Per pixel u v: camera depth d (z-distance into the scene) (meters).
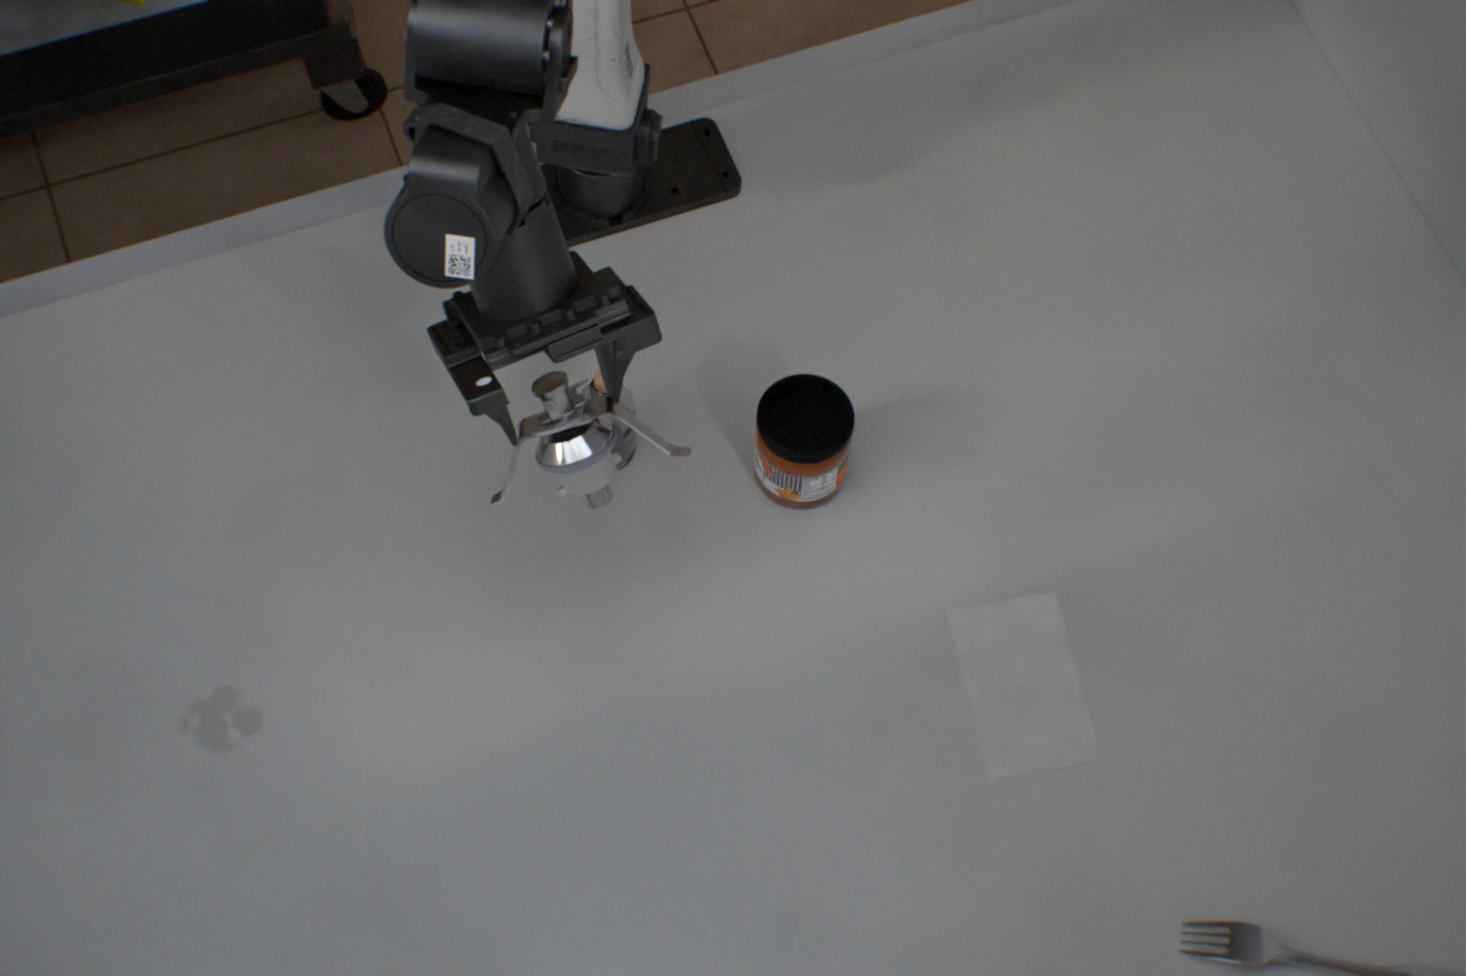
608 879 1.520
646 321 1.279
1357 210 1.776
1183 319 1.728
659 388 1.693
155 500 1.644
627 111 1.603
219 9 2.555
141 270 1.737
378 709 1.573
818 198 1.773
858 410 1.687
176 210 2.634
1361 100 1.810
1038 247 1.755
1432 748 1.571
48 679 1.579
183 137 2.681
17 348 1.700
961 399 1.693
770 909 1.512
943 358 1.709
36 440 1.665
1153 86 1.828
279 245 1.746
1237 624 1.612
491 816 1.539
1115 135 1.805
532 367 1.700
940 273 1.743
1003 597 1.619
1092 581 1.626
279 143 2.679
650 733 1.568
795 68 1.834
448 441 1.670
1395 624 1.614
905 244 1.755
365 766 1.554
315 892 1.513
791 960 1.496
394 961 1.492
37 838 1.527
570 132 1.619
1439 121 1.711
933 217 1.767
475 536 1.635
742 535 1.638
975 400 1.692
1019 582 1.625
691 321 1.720
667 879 1.520
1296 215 1.773
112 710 1.569
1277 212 1.774
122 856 1.522
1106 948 1.503
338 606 1.608
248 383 1.690
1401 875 1.529
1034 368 1.706
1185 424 1.686
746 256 1.748
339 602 1.609
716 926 1.506
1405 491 1.663
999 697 1.583
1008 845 1.535
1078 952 1.502
